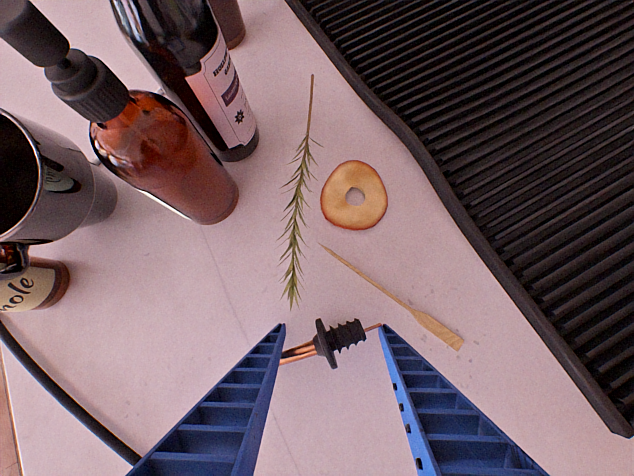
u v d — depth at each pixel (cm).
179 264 19.1
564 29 21.8
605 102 19.4
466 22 22.2
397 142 20.6
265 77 23.2
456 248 18.1
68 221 15.1
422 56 21.5
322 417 15.9
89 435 16.4
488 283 17.3
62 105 23.9
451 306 17.1
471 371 16.0
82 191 15.2
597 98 20.2
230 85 15.1
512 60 21.6
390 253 18.3
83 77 8.9
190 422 10.1
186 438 9.5
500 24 22.8
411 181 19.6
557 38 21.2
